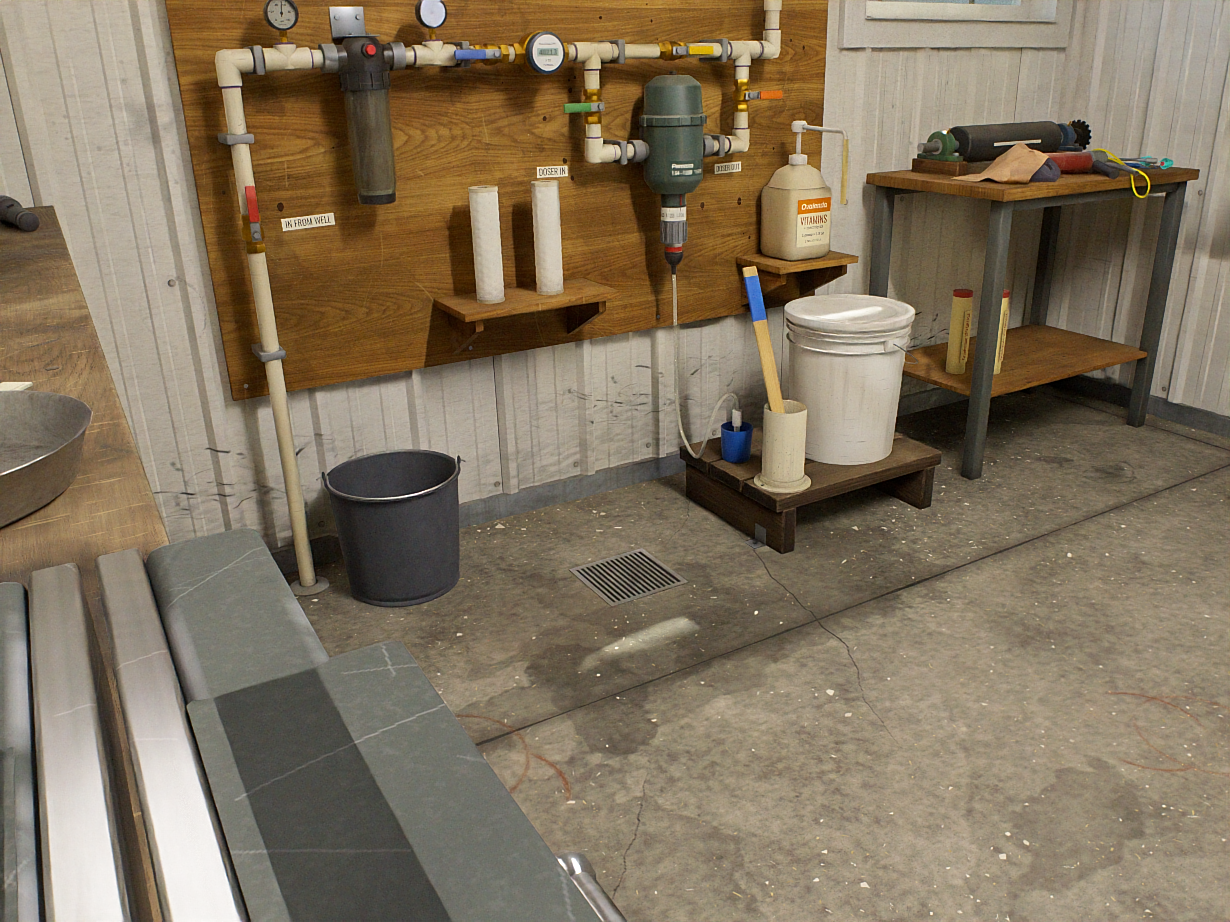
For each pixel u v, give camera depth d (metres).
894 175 2.722
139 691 0.116
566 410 2.587
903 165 2.916
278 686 0.116
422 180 2.162
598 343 2.572
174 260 1.992
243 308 2.055
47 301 1.012
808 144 2.666
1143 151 3.017
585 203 2.382
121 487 0.544
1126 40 3.004
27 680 0.120
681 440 2.811
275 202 2.020
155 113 1.876
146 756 0.105
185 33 1.840
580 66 2.264
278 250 2.054
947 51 2.864
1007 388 2.690
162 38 1.856
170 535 2.164
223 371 2.112
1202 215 2.902
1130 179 2.633
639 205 2.460
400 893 0.086
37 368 0.775
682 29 2.366
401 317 2.237
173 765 0.103
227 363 2.074
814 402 2.421
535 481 2.603
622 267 2.491
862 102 2.741
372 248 2.154
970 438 2.689
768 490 2.316
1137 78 2.998
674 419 2.779
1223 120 2.789
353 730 0.108
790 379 2.496
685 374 2.748
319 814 0.096
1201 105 2.848
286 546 2.304
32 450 0.591
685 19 2.361
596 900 0.203
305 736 0.107
